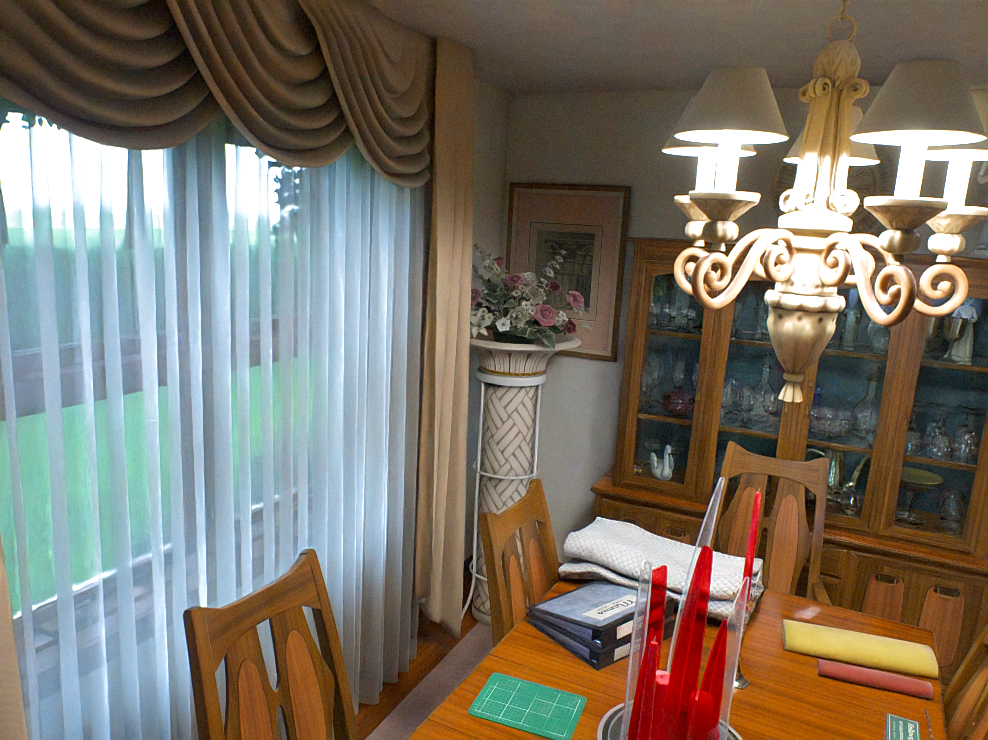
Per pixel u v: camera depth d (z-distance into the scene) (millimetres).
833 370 3257
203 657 1508
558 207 3665
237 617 1600
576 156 3612
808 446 3350
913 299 1167
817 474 2776
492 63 3011
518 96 3686
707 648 2039
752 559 1827
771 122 1206
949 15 2038
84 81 1385
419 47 2559
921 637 2156
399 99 2414
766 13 2114
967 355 2905
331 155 2072
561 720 1709
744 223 3340
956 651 2865
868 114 1158
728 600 2136
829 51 1337
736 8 2082
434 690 2986
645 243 3136
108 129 1480
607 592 2187
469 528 3960
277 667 1695
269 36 1817
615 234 3570
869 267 1412
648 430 3650
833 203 1425
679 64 2839
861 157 1511
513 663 1922
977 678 1768
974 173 2953
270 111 1804
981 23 2096
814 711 1795
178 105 1611
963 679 1844
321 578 1810
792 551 2802
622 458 3351
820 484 2766
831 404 3282
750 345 3073
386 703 2910
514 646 1998
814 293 1391
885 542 2931
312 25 2016
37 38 1280
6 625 1384
